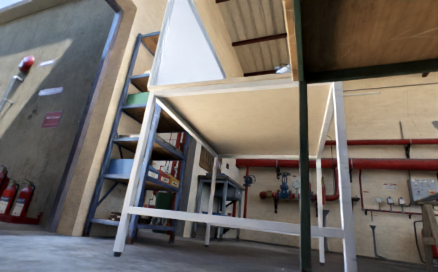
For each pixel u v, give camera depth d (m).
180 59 1.723
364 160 4.591
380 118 5.052
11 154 2.808
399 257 4.155
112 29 2.345
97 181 1.861
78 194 1.784
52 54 3.296
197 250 1.731
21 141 2.829
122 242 1.082
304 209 0.745
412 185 4.307
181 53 1.739
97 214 1.881
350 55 0.808
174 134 6.834
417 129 4.740
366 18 0.669
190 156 3.533
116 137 2.073
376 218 4.466
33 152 2.673
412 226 4.240
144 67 2.466
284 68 1.736
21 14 4.091
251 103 1.351
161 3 2.784
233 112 1.481
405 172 4.559
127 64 2.233
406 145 4.710
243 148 2.108
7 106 3.231
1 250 0.885
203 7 3.930
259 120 1.544
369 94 5.296
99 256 1.011
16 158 2.746
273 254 2.203
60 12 3.664
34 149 2.686
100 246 1.315
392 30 0.696
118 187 2.094
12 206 2.355
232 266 1.190
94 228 1.852
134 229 1.614
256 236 5.097
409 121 4.840
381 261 3.249
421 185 4.260
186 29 1.820
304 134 0.828
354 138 5.095
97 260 0.922
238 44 5.328
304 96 0.878
